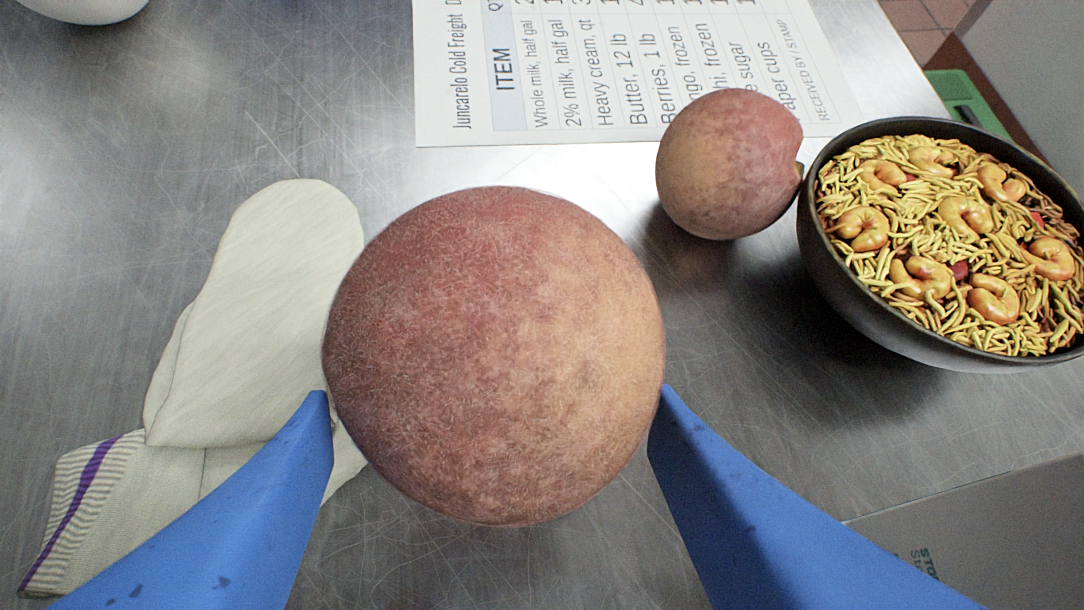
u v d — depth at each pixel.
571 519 0.240
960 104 1.478
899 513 0.143
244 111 0.327
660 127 0.348
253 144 0.317
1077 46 1.372
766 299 0.298
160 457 0.228
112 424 0.242
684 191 0.272
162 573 0.076
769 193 0.262
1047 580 0.107
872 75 0.386
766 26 0.400
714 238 0.293
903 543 0.142
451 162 0.323
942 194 0.264
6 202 0.287
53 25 0.345
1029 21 1.470
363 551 0.228
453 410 0.097
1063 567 0.104
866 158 0.286
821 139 0.355
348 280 0.115
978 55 1.609
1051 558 0.106
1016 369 0.235
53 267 0.273
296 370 0.246
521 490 0.104
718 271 0.303
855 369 0.283
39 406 0.244
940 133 0.295
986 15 1.577
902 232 0.257
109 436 0.240
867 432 0.269
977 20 1.603
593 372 0.101
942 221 0.257
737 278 0.302
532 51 0.369
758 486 0.098
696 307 0.292
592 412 0.102
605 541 0.237
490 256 0.100
